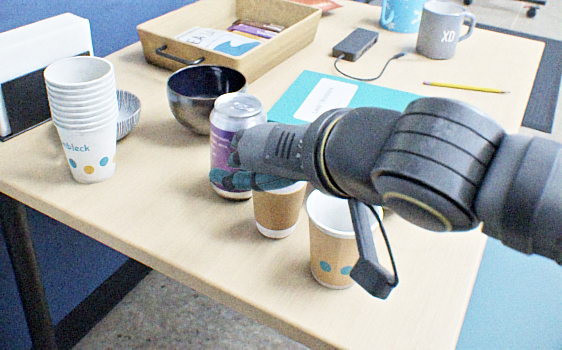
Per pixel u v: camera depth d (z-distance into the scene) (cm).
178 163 70.3
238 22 112.6
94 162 63.8
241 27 108.5
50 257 113.1
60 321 121.9
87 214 61.0
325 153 34.4
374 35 108.8
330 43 108.8
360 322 50.3
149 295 141.5
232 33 99.8
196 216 61.7
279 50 95.6
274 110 82.1
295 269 55.5
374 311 51.5
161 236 58.6
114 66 94.1
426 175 27.3
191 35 96.9
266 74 94.8
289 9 109.6
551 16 360.5
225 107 60.3
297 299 52.2
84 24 78.0
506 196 25.6
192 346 129.2
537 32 332.0
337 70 95.9
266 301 51.8
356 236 36.4
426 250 59.0
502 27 336.4
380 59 103.3
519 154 26.9
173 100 70.2
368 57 103.8
